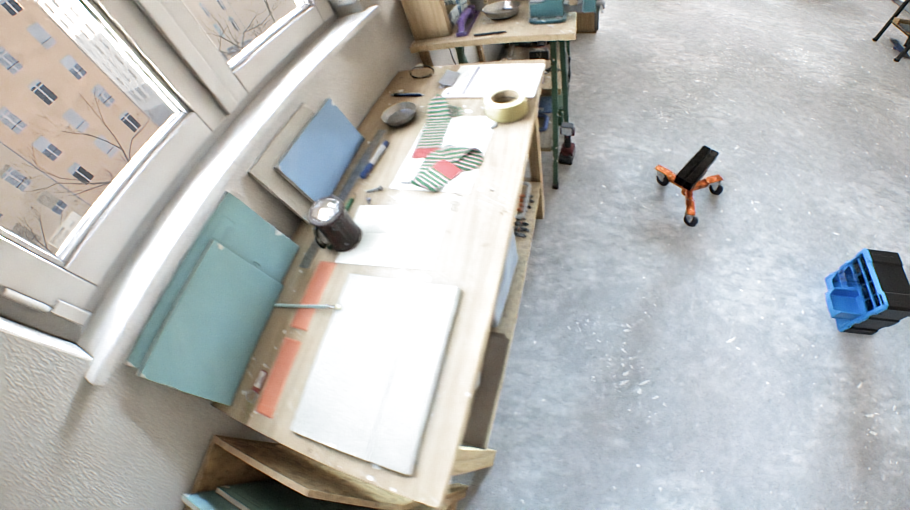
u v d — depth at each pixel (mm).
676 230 1454
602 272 1441
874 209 1217
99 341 435
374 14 957
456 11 1209
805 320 1089
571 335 1333
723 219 1419
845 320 986
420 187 814
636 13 2698
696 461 970
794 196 1376
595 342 1293
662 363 1180
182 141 600
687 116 1824
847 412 880
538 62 1021
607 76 2198
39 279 385
